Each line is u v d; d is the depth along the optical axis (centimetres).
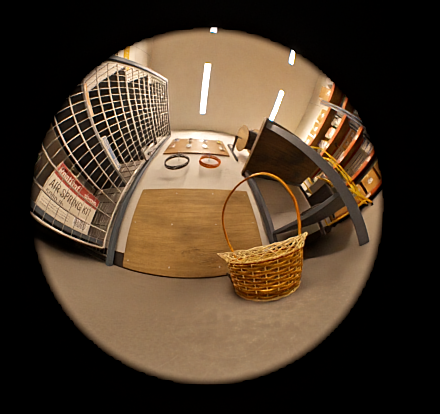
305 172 75.0
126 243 41.2
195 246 47.6
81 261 12.0
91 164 28.6
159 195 62.8
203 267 42.0
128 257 37.3
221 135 167.2
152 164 85.5
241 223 58.1
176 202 61.2
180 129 173.2
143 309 8.6
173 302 14.4
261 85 67.9
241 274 16.9
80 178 29.6
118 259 35.5
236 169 93.8
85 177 33.6
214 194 68.6
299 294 7.5
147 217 52.6
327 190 38.7
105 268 21.3
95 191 49.0
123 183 51.9
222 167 92.1
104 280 11.9
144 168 69.9
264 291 12.0
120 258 36.2
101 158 29.3
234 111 136.9
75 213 16.0
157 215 54.4
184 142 118.0
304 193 88.0
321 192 45.7
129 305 7.9
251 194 75.8
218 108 133.1
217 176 82.7
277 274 12.0
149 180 72.1
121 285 14.6
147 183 70.0
